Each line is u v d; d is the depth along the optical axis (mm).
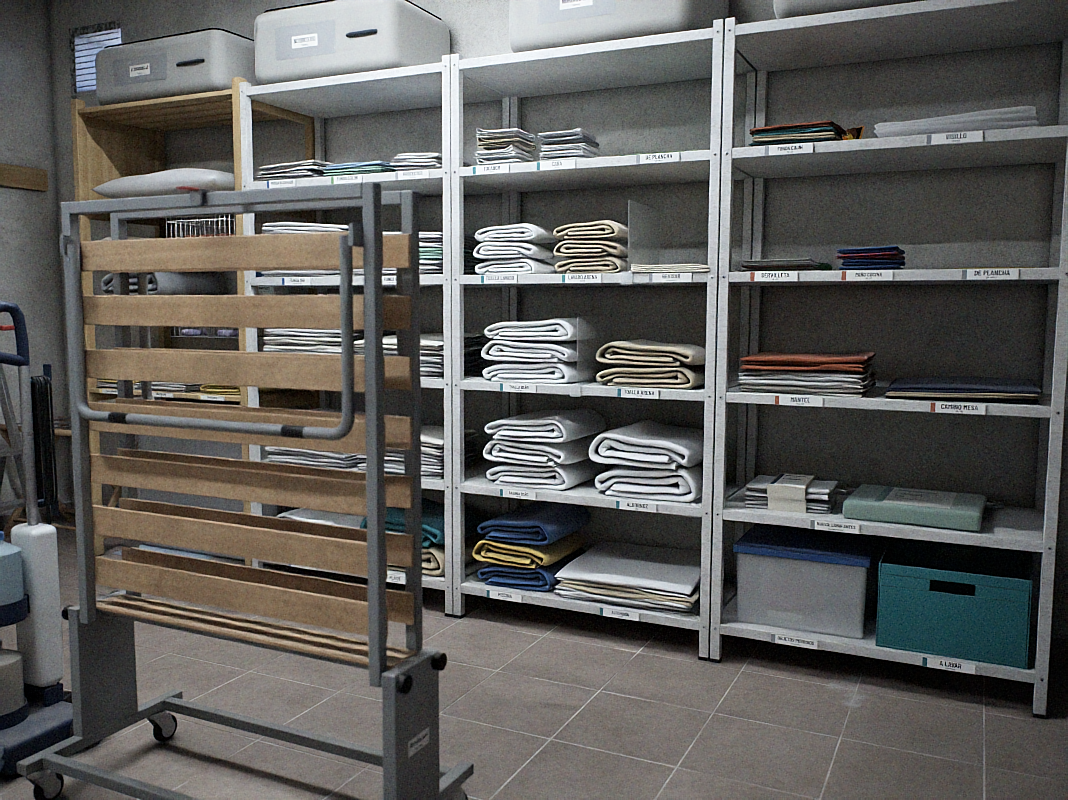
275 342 3453
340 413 1796
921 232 2851
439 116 3546
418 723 1732
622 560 3119
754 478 2888
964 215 2795
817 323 3008
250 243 1744
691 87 3118
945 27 2518
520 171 2925
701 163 2725
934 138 2401
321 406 3874
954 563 2856
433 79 3120
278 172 3364
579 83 3166
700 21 2729
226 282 4082
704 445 2742
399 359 1725
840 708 2472
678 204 3173
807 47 2717
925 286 2859
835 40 2645
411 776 1719
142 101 3595
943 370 2858
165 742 2261
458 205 3030
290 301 1715
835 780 2094
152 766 2143
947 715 2432
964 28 2526
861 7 2482
